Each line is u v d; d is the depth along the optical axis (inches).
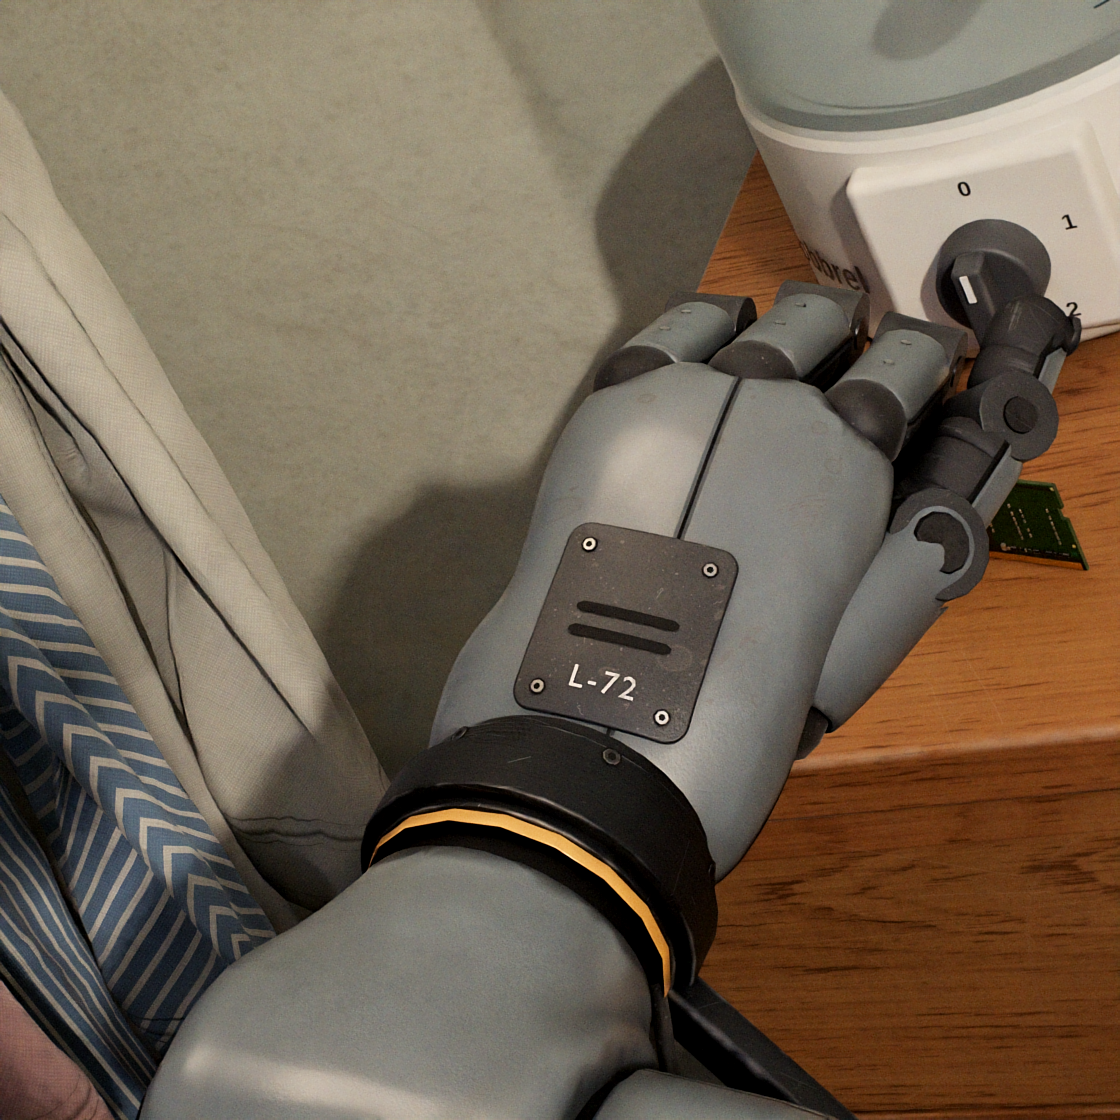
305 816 38.09
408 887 17.11
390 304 49.46
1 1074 30.49
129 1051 36.20
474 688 19.32
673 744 18.70
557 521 19.74
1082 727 25.42
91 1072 37.11
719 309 21.78
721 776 18.72
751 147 44.61
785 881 28.89
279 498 53.98
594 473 19.78
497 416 50.60
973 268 28.34
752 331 20.66
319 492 53.51
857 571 19.49
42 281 32.40
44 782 34.87
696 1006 18.17
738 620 19.01
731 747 18.76
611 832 17.56
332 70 46.14
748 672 18.89
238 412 52.63
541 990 16.49
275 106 47.06
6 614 30.93
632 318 47.94
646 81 44.34
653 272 47.07
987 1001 29.26
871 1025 30.18
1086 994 28.67
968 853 27.69
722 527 19.30
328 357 50.87
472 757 17.97
